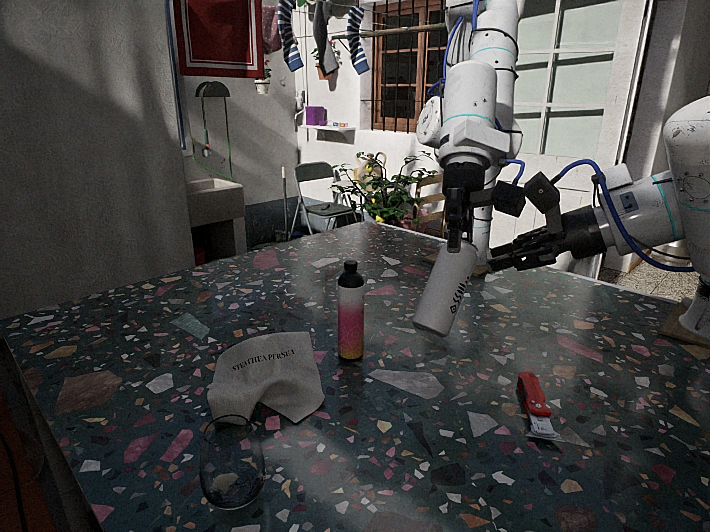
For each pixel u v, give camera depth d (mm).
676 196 526
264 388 752
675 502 600
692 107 482
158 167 1775
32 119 1444
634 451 690
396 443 708
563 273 1381
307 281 1310
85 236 1649
